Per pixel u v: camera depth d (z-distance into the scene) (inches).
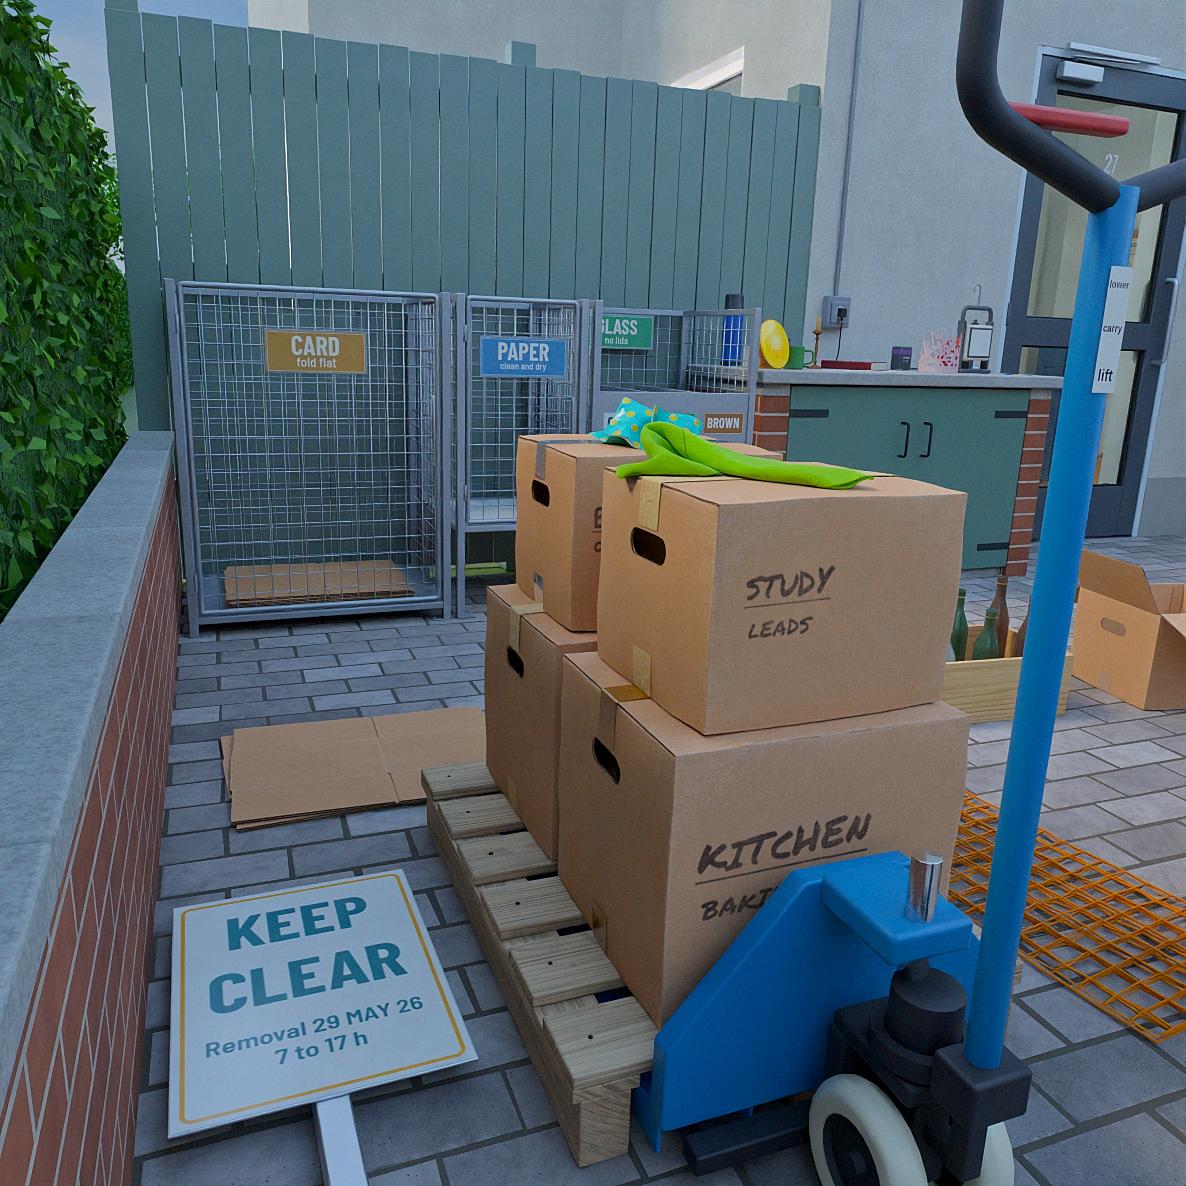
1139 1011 52.55
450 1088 45.47
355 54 122.17
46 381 71.60
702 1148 39.92
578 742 49.77
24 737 31.10
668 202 141.50
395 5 194.92
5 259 59.46
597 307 118.00
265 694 94.19
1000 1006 33.58
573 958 47.80
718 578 39.19
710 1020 39.74
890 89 149.78
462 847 57.85
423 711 89.33
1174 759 85.98
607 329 141.04
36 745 30.54
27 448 62.63
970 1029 34.40
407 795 72.93
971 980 45.04
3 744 30.54
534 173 133.71
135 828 50.24
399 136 126.18
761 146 144.64
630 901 44.51
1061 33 158.52
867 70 147.61
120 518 66.91
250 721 87.49
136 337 120.75
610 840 46.40
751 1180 41.13
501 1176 40.89
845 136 148.93
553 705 53.97
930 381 137.68
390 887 58.76
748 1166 41.79
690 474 44.27
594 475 53.01
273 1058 44.64
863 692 43.61
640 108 136.87
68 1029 28.20
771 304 151.72
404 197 128.20
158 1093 44.68
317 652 106.77
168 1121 40.93
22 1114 21.99
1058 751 86.69
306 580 122.86
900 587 42.96
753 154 144.49
